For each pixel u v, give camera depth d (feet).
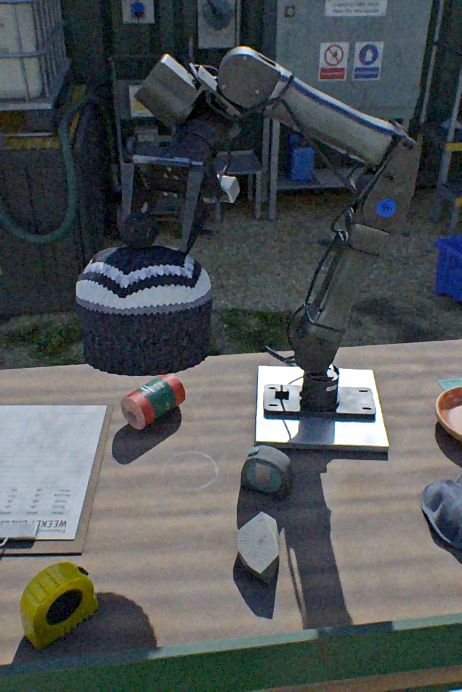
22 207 9.313
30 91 9.291
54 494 3.082
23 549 2.815
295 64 11.912
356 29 11.721
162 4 12.493
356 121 2.726
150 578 2.706
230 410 3.650
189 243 2.612
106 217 13.574
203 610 2.580
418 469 3.261
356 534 2.909
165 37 12.812
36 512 2.986
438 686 2.522
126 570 2.738
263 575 2.632
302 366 3.395
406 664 2.344
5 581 2.689
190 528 2.932
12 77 9.155
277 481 3.015
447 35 13.573
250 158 13.887
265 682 2.290
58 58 11.031
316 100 2.683
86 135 10.194
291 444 3.365
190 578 2.707
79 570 2.506
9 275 9.894
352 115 2.723
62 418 3.558
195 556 2.802
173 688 2.237
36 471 3.211
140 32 12.814
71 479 3.166
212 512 3.013
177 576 2.715
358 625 2.238
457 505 2.910
